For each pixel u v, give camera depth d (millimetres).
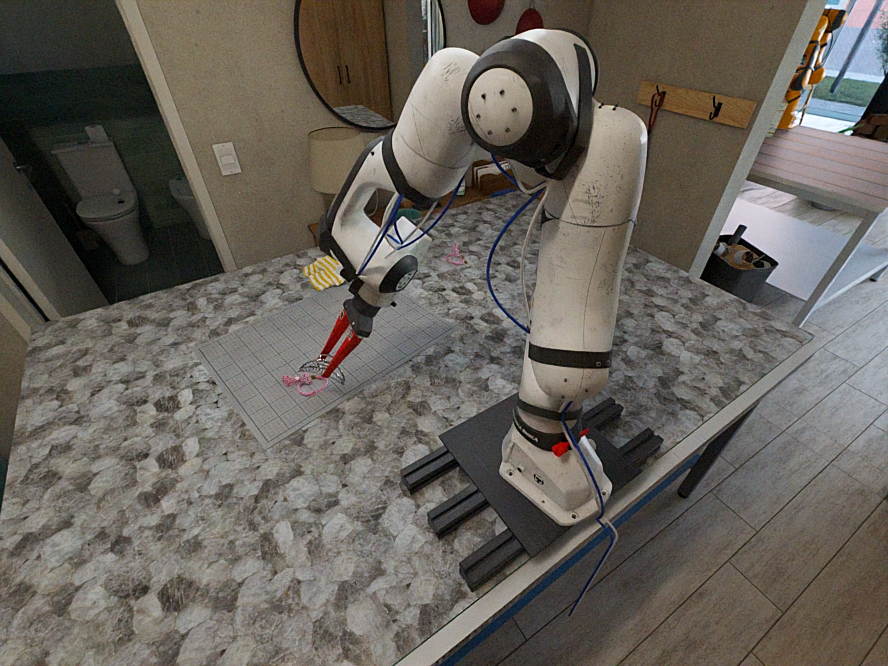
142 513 805
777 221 3291
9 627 664
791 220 3304
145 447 918
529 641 1400
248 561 738
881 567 1576
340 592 701
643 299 1340
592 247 490
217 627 663
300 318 1262
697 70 1839
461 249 1588
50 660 631
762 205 4086
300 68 1636
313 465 884
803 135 2949
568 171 449
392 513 805
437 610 681
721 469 1890
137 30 1345
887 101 3967
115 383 1064
